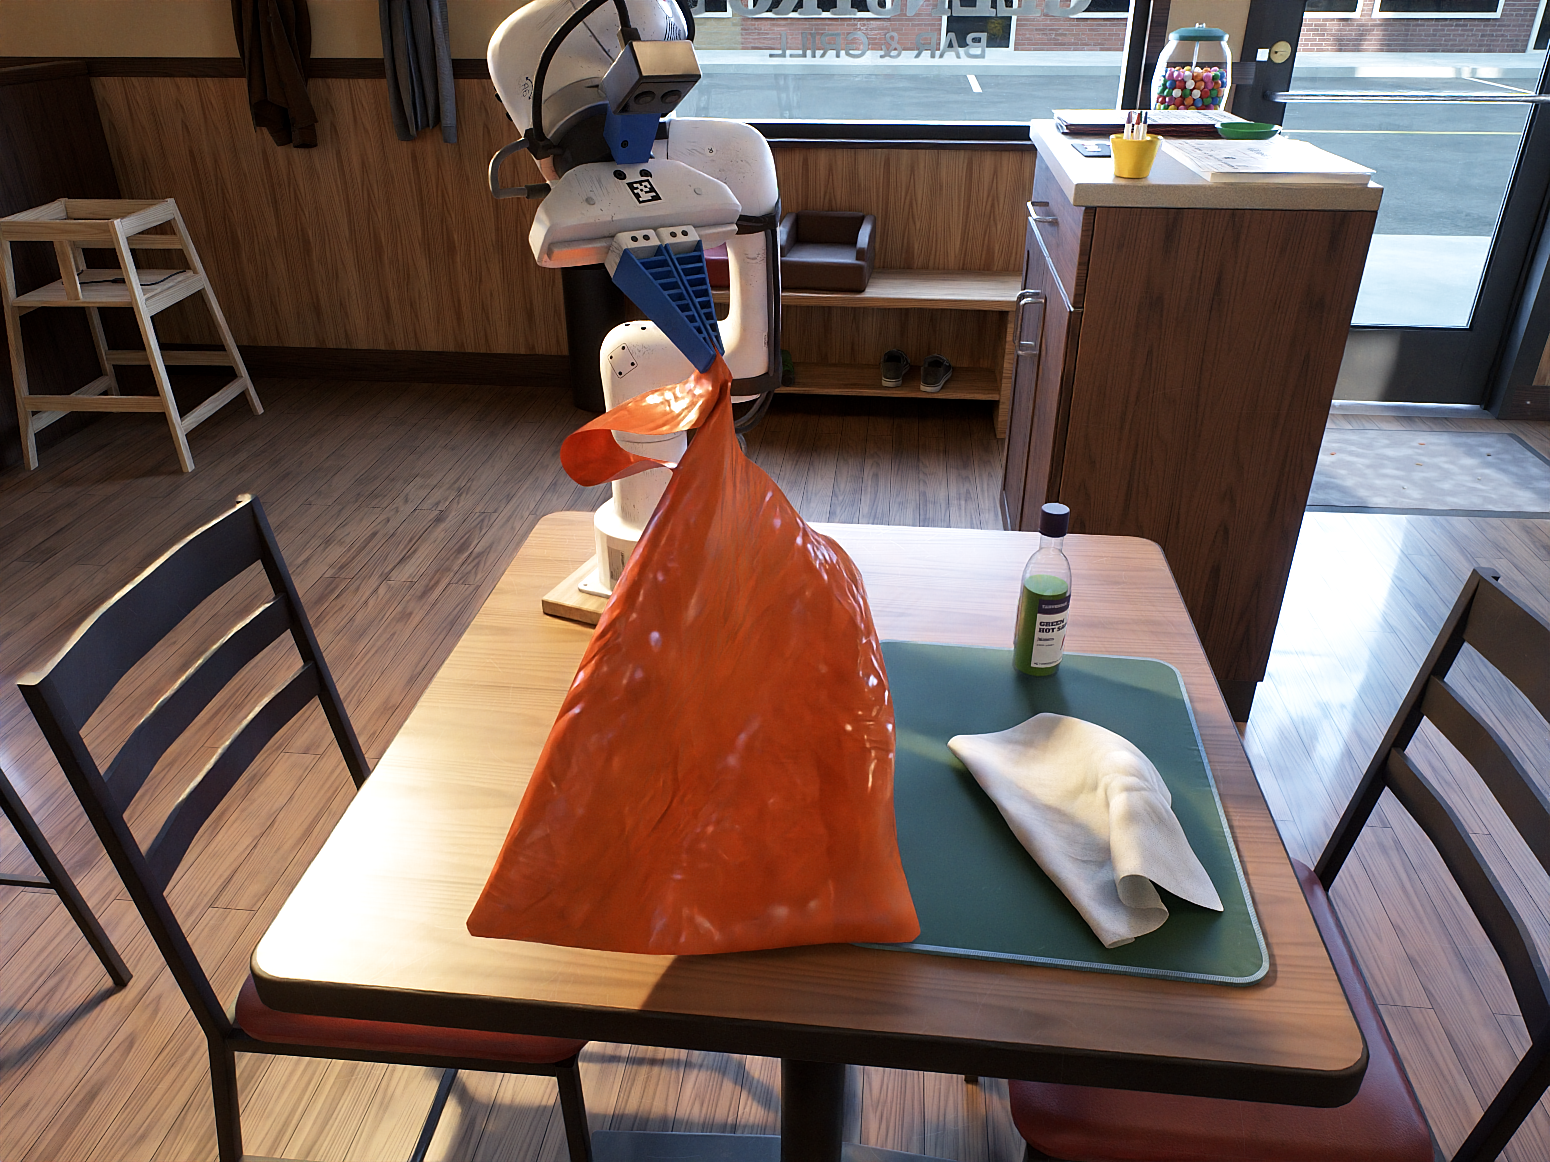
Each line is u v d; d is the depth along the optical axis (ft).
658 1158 4.711
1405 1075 3.648
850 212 11.875
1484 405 12.614
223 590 9.190
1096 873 2.833
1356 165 6.143
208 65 12.134
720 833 2.672
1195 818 3.017
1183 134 7.545
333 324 13.411
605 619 2.323
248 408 12.883
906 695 3.522
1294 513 6.813
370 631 8.623
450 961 2.617
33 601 9.047
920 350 12.777
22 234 10.556
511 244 12.718
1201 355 6.426
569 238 2.237
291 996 2.587
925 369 11.786
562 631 3.890
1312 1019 2.464
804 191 12.094
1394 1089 3.440
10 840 6.600
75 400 11.103
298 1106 5.067
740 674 2.704
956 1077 5.183
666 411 2.348
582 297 12.111
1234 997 2.517
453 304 13.128
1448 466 11.219
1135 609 4.003
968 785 3.141
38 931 5.983
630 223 2.286
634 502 3.827
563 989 2.544
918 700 3.499
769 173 3.200
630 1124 4.982
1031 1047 2.408
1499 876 6.292
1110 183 6.045
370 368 13.606
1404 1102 3.404
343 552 9.766
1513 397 12.280
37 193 11.643
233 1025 3.851
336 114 12.252
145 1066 5.253
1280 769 7.123
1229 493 6.799
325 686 4.598
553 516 4.686
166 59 12.153
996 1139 4.911
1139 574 4.228
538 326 13.141
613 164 2.310
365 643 8.473
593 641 2.334
